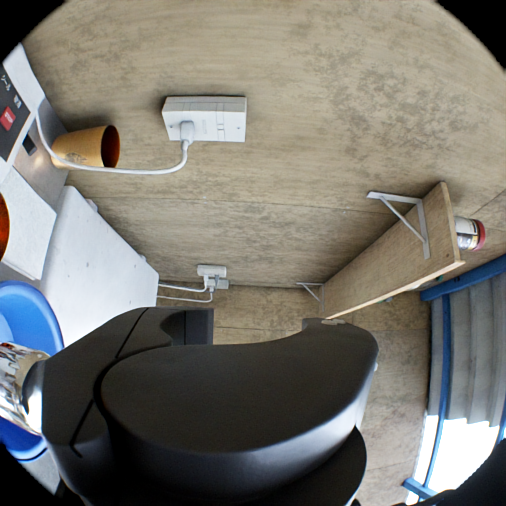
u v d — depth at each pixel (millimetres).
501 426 740
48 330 347
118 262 788
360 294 1041
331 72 352
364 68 335
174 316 104
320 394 52
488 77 267
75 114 428
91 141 405
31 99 263
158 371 57
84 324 592
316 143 512
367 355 71
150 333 79
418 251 664
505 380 892
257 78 377
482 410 1019
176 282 1712
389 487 1337
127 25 272
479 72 268
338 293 1305
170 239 1038
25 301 302
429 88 339
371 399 1540
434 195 592
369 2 227
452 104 354
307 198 713
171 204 776
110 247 730
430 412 1446
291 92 399
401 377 1580
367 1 226
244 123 423
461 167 507
